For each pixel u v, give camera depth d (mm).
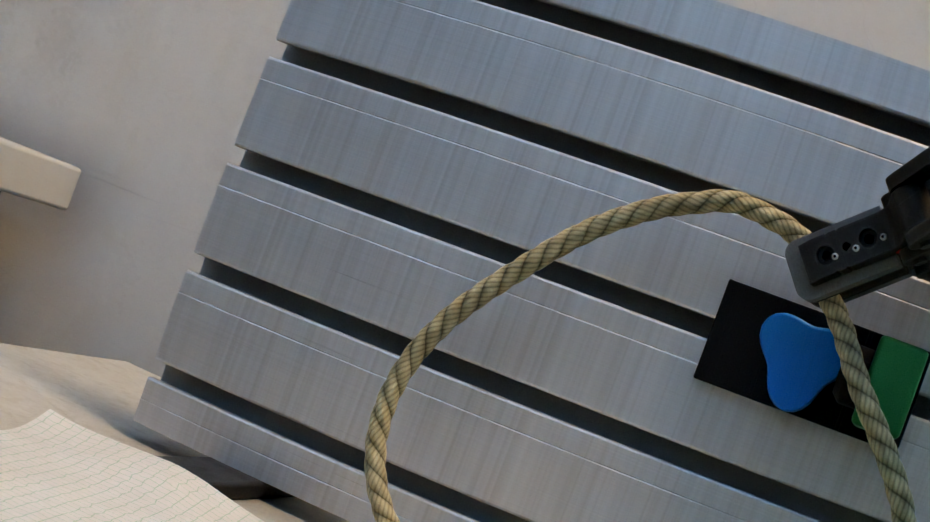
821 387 497
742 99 543
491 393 558
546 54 569
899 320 514
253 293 607
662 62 554
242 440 587
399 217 591
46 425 525
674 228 545
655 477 534
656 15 558
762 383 519
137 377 795
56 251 934
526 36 573
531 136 579
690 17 553
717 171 542
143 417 602
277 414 596
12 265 944
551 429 549
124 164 926
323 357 581
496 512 563
